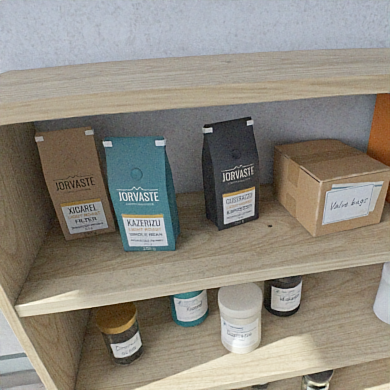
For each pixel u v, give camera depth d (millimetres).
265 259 597
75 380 734
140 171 552
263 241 644
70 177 606
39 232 657
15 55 635
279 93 425
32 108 380
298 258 597
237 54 674
